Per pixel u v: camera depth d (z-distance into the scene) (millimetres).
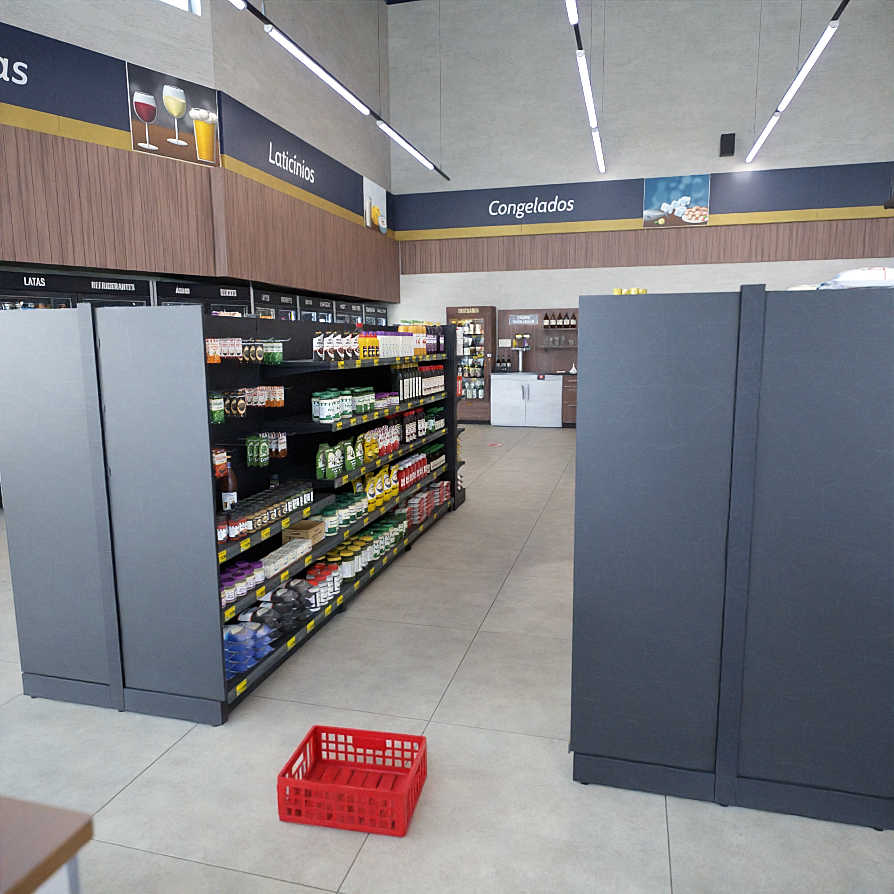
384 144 11876
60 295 6229
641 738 2186
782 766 2083
